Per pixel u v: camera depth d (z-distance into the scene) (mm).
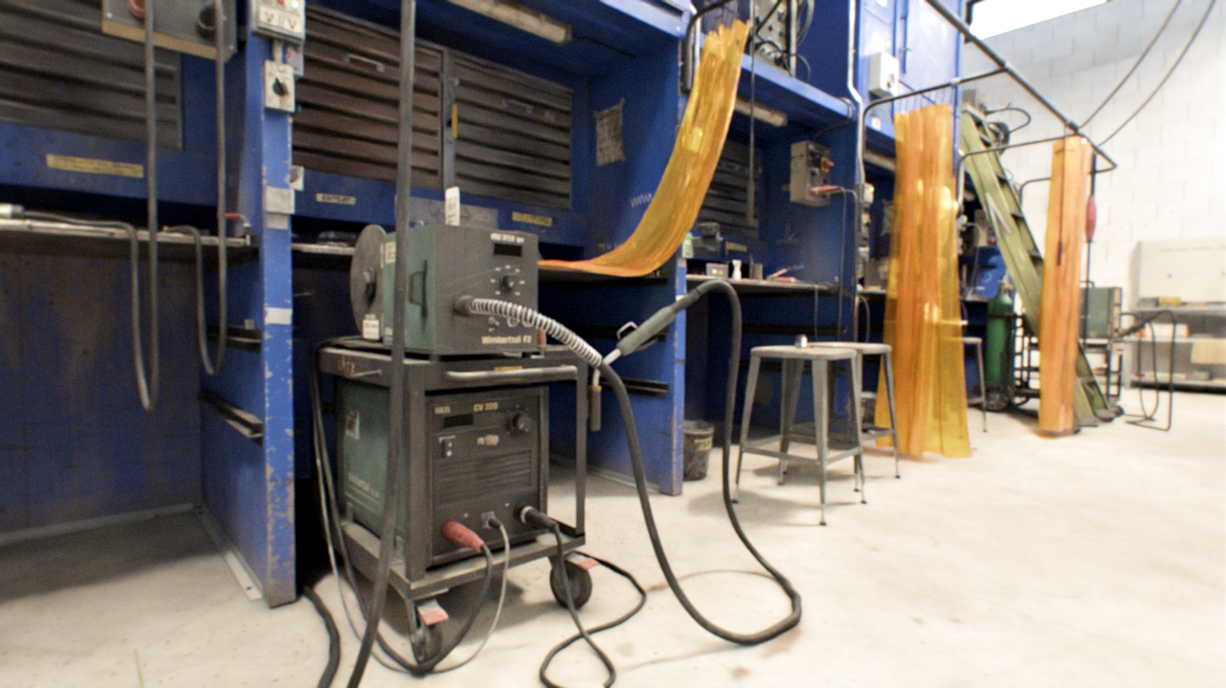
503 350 1315
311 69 2015
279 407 1476
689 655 1302
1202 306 6215
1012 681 1220
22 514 1924
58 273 1957
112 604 1503
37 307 1928
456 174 2390
